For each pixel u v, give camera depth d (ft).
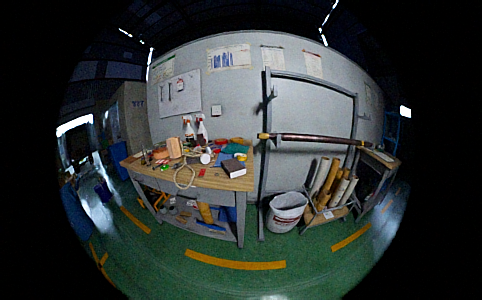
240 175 1.321
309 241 1.972
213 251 2.173
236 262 1.831
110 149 3.683
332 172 2.335
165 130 3.493
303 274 0.968
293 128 2.809
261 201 3.621
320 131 2.650
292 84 2.338
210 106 2.958
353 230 1.292
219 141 2.624
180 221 2.554
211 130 3.230
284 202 3.109
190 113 3.120
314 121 2.590
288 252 1.873
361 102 1.696
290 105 2.585
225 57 2.311
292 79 2.278
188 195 1.517
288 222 2.288
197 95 2.817
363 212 1.285
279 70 2.049
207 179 1.254
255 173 3.547
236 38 1.986
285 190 3.369
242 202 1.436
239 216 1.584
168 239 2.270
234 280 1.260
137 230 2.079
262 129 2.984
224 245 2.404
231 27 10.002
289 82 2.334
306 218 2.384
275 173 3.435
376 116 1.459
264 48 2.028
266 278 1.220
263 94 2.613
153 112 3.291
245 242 2.493
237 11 7.157
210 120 3.118
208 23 9.310
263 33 1.773
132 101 5.056
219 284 1.115
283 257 1.758
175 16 5.522
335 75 1.769
